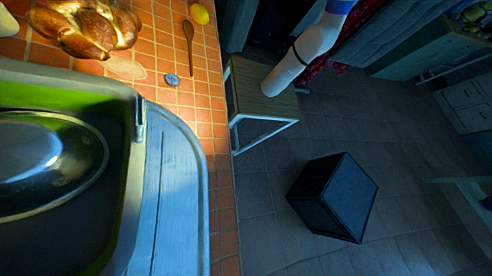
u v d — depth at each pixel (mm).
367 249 1959
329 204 1381
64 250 362
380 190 2404
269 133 1099
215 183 525
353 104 2893
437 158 3307
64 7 464
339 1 574
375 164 2567
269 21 1942
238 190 1528
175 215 459
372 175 2450
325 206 1392
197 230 470
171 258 432
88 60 496
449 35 2756
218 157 556
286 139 2000
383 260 2000
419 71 3489
